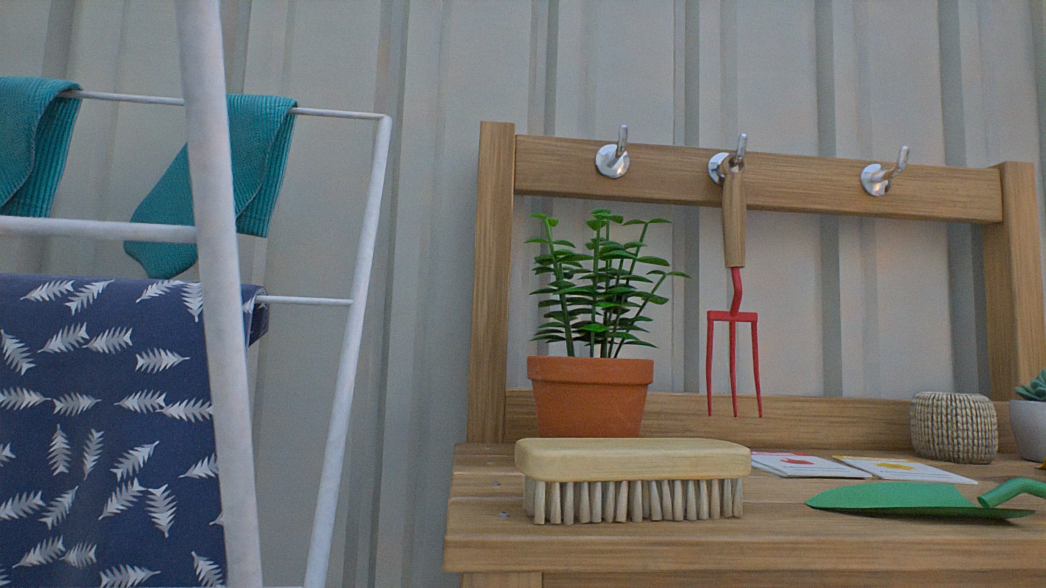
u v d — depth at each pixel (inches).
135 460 16.78
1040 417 23.70
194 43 7.33
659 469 12.99
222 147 7.85
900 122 30.92
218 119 7.72
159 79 26.98
